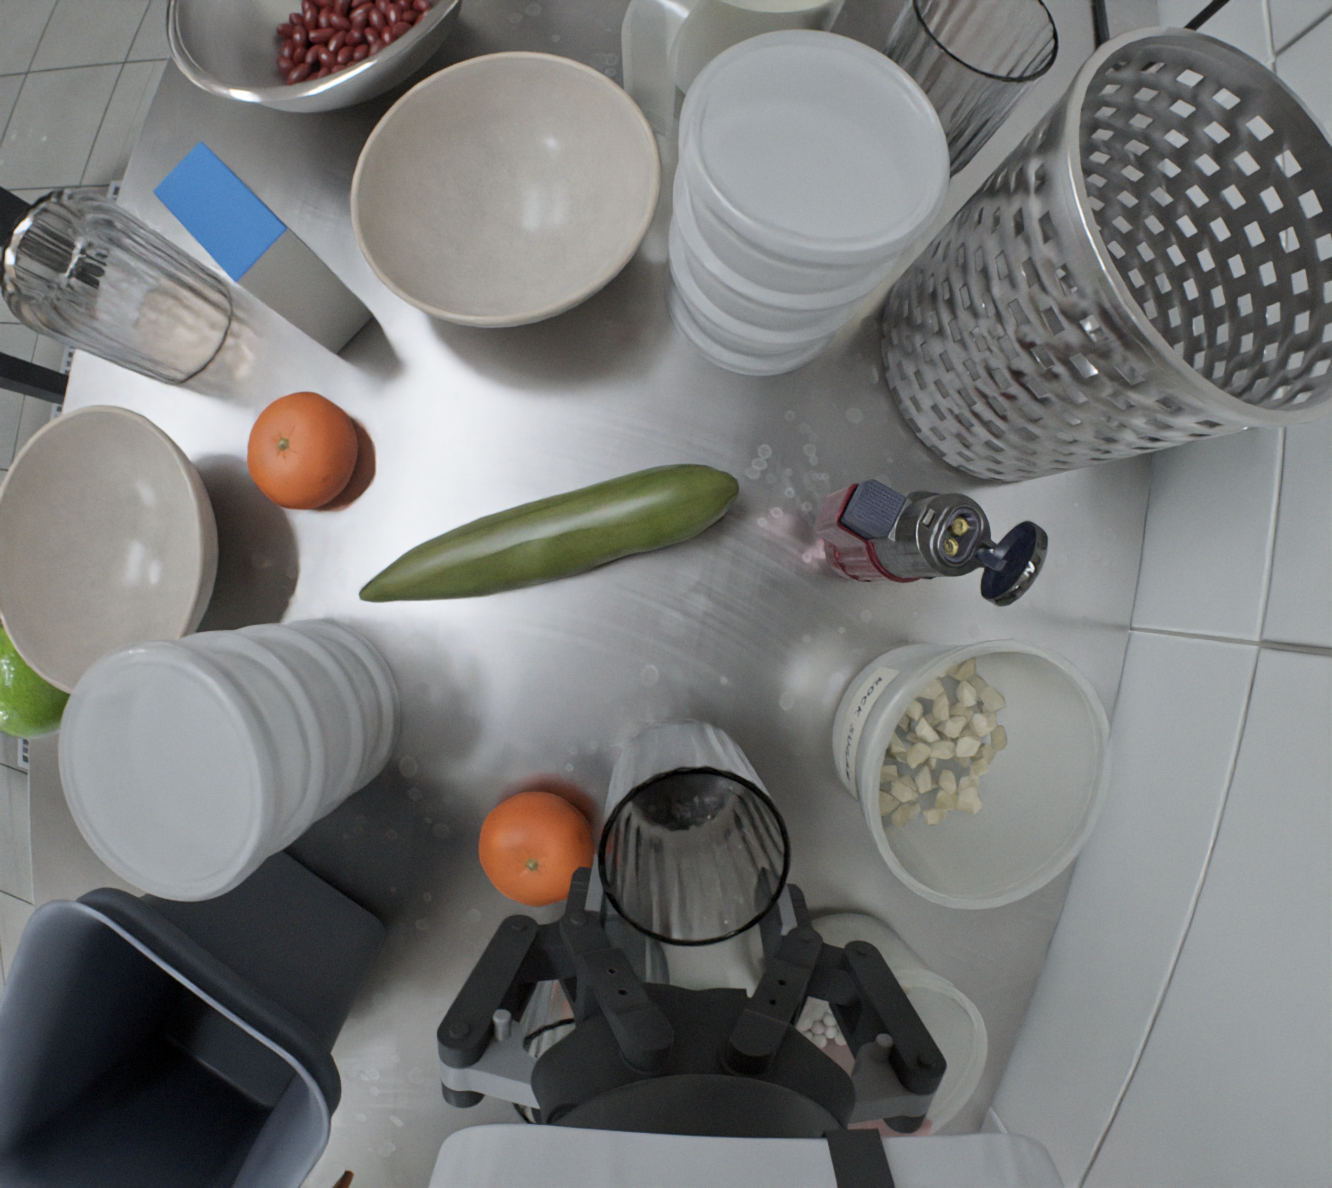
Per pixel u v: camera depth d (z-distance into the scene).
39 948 0.189
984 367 0.235
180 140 0.301
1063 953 0.340
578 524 0.286
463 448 0.318
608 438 0.321
